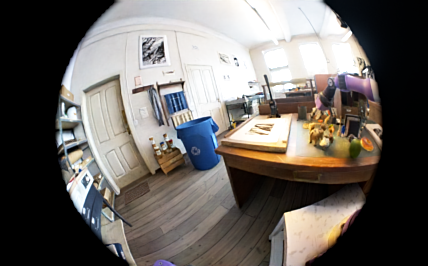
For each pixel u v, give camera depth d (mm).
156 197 1052
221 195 1010
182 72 2118
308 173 273
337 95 382
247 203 818
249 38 3541
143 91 1516
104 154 1000
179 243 431
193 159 1532
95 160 727
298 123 585
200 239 495
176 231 569
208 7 1353
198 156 1475
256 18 1942
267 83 670
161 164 1453
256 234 462
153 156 1701
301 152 321
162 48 1630
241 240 442
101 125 977
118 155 1246
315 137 297
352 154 116
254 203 792
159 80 1736
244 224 596
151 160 1663
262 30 2749
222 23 2270
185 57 2122
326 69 2431
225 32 2909
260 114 1088
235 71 3757
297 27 1858
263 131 567
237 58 3919
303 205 517
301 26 1662
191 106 2366
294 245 84
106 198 555
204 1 1072
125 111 1274
